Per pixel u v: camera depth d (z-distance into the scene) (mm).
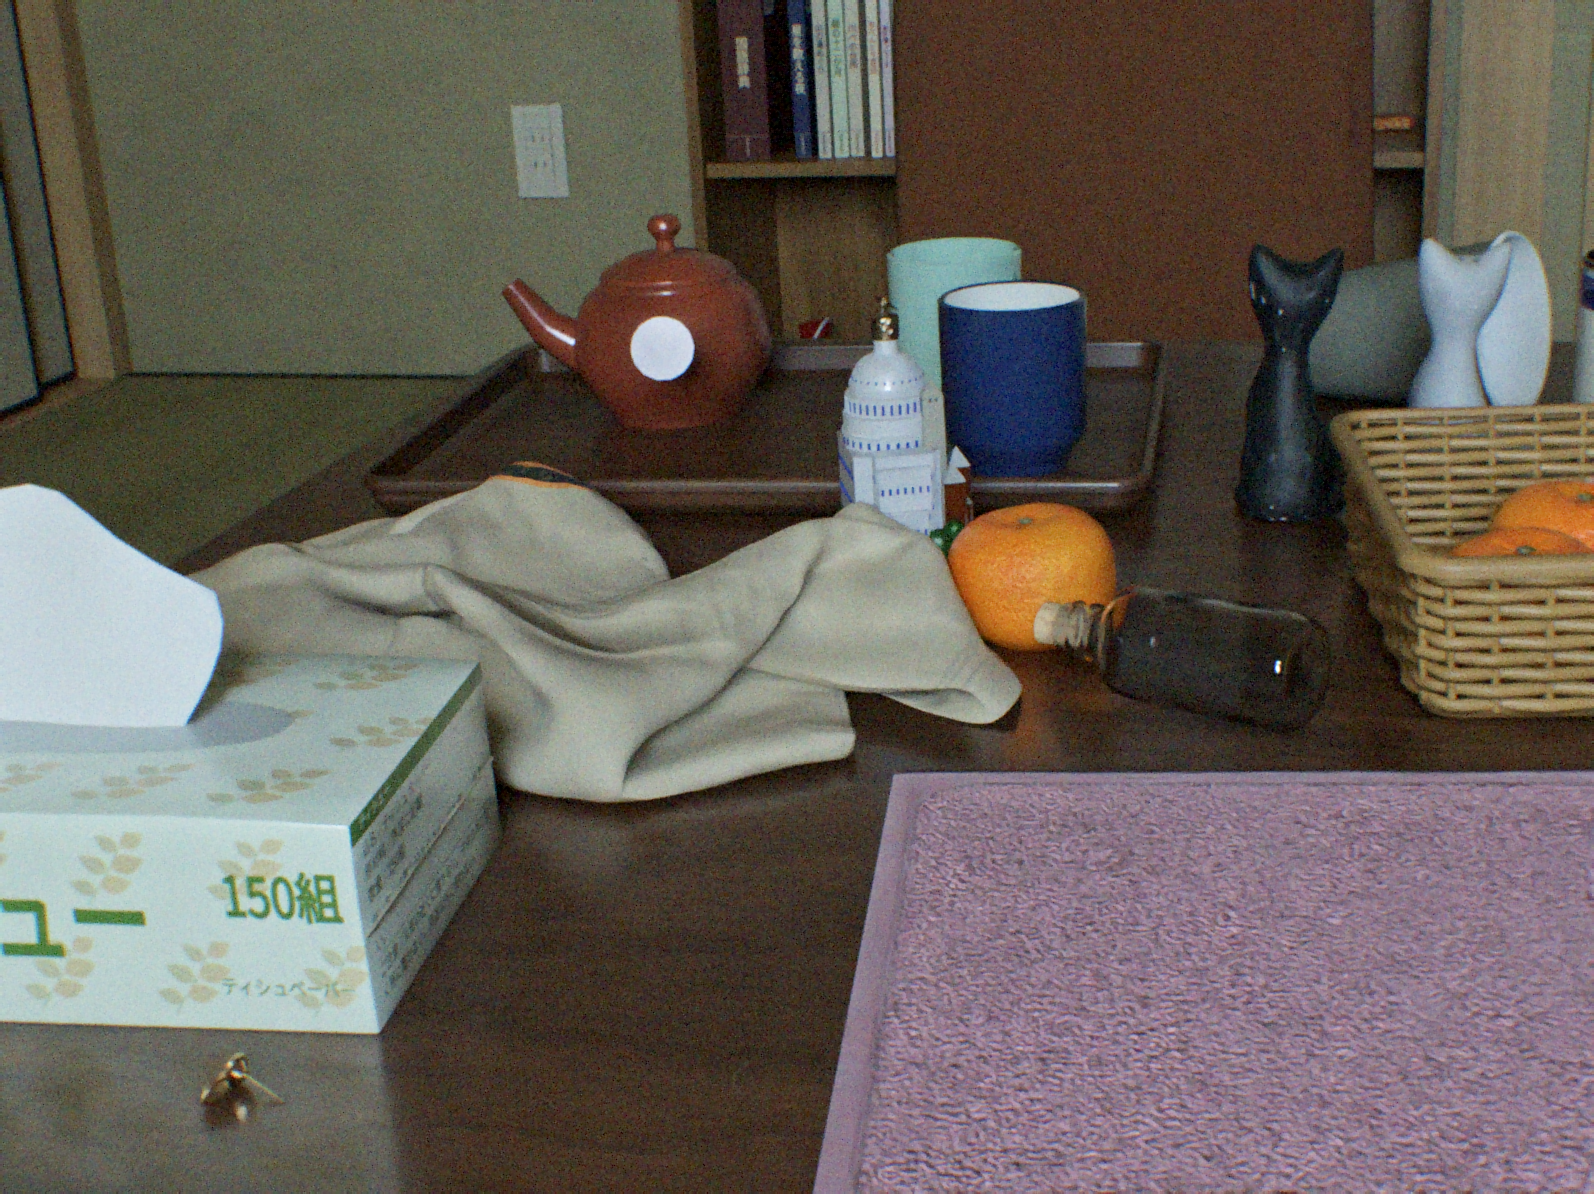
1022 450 995
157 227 3063
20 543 629
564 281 2935
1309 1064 532
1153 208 2067
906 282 1096
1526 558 699
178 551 2329
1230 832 653
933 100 2085
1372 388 1083
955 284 1085
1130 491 944
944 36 2076
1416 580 717
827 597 796
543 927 629
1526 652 714
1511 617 710
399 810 594
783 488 971
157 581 609
